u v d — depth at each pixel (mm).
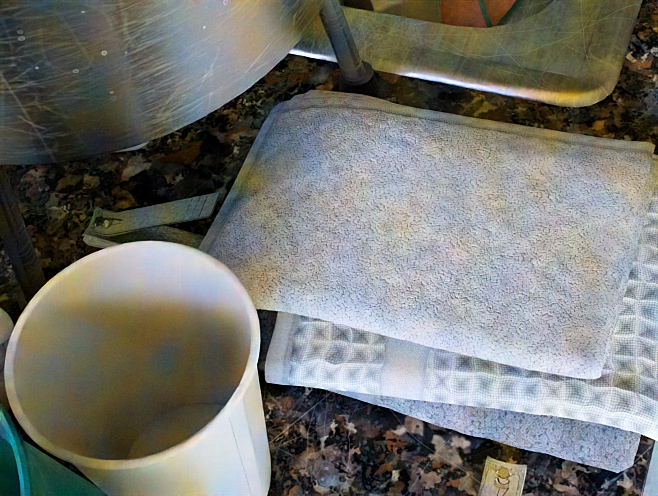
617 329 462
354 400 485
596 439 447
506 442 461
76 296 410
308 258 487
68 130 404
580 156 503
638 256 479
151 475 374
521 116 560
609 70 565
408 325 465
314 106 552
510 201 491
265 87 589
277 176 526
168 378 467
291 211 506
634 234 480
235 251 506
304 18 435
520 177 498
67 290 406
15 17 358
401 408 475
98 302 419
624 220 479
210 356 453
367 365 463
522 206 489
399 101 574
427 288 472
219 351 446
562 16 591
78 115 399
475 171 502
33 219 558
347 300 473
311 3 435
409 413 474
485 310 463
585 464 451
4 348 461
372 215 495
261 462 436
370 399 479
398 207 496
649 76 565
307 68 593
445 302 467
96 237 533
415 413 473
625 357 454
